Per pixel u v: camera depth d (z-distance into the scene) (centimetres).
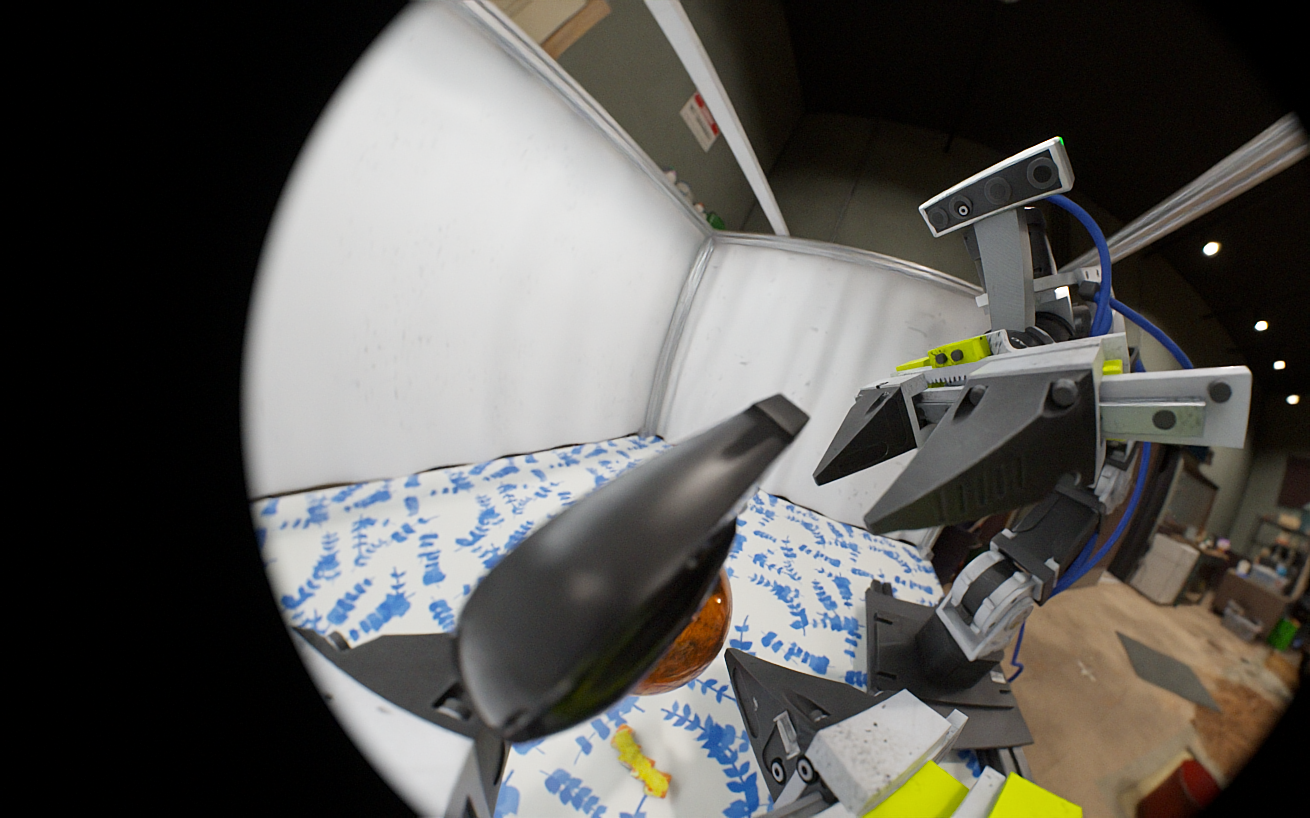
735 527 5.0
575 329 39.4
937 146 157.7
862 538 56.1
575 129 18.3
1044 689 47.0
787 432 5.3
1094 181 106.2
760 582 33.3
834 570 41.5
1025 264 9.2
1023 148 126.1
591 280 38.6
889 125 164.1
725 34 56.4
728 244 67.0
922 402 12.2
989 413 5.7
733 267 67.1
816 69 120.9
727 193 155.5
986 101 100.9
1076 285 143.0
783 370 64.2
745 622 25.0
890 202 171.8
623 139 25.7
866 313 59.2
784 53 98.6
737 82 92.1
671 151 92.7
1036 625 92.3
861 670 21.2
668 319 67.3
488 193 12.8
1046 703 39.6
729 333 67.0
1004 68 64.3
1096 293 8.9
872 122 166.9
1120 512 123.4
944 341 56.5
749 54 79.6
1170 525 114.1
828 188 180.4
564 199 25.0
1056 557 15.1
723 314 68.6
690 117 86.5
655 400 68.7
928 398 12.0
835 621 29.1
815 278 61.5
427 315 11.3
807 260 62.1
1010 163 6.3
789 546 45.3
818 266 61.1
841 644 25.0
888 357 59.1
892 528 5.7
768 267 64.5
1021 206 8.3
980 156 150.1
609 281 43.0
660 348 68.8
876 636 23.1
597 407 50.8
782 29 76.9
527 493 25.9
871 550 51.6
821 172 180.4
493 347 23.2
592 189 28.7
